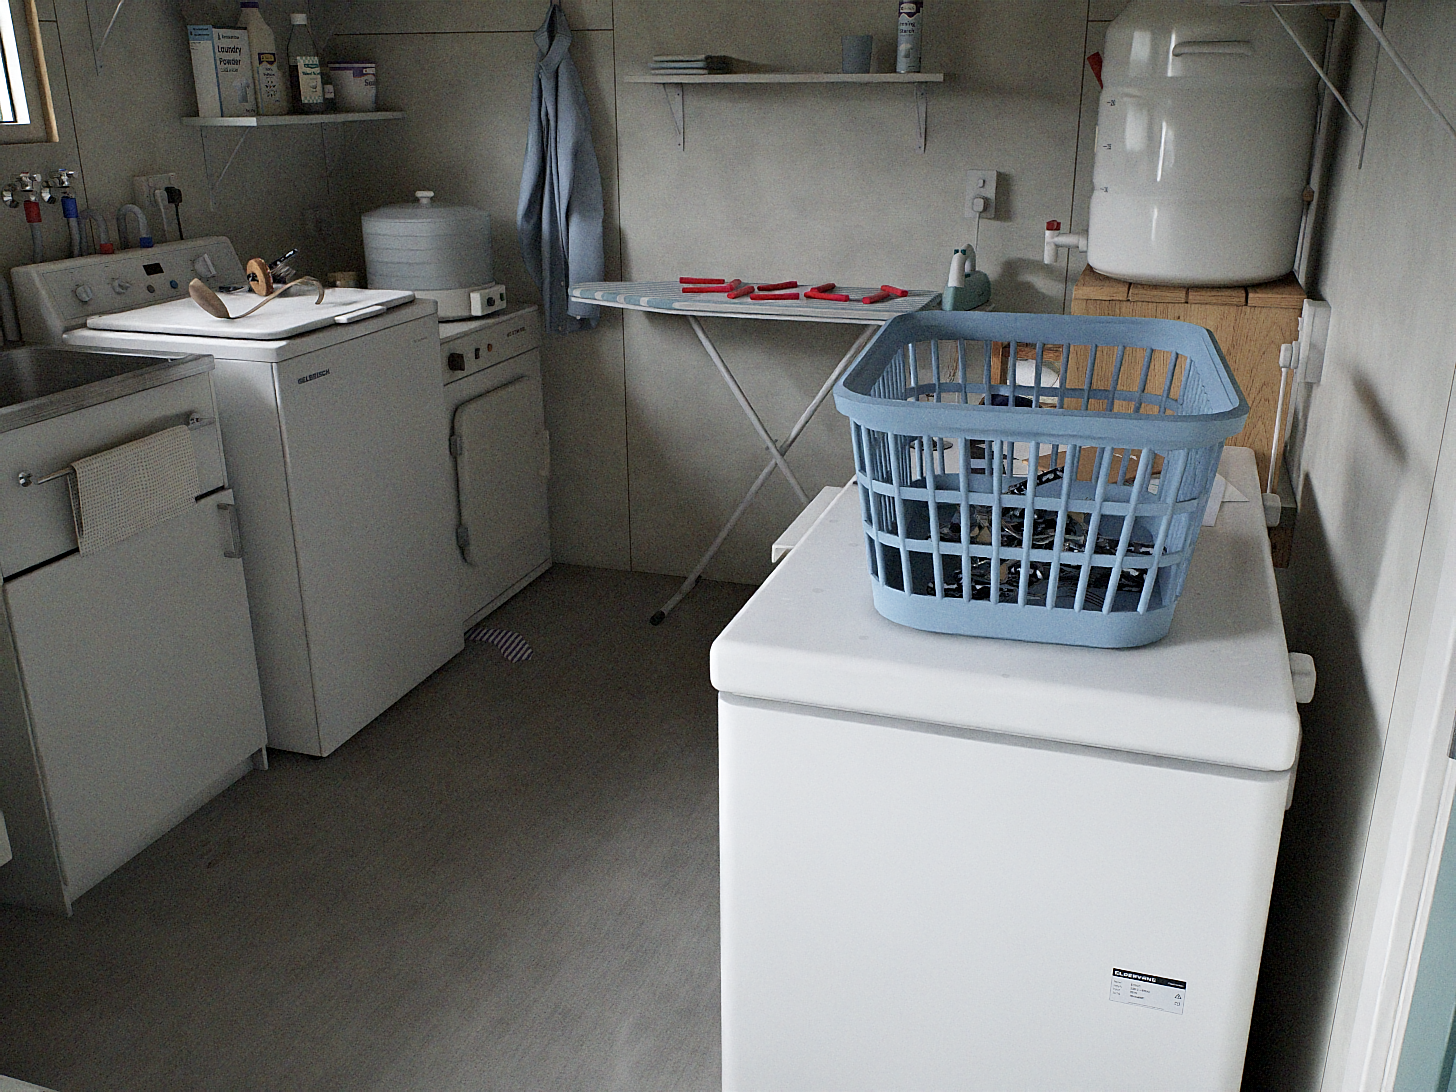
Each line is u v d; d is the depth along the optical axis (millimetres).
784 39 3266
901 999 1368
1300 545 1941
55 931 2265
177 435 2353
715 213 3468
